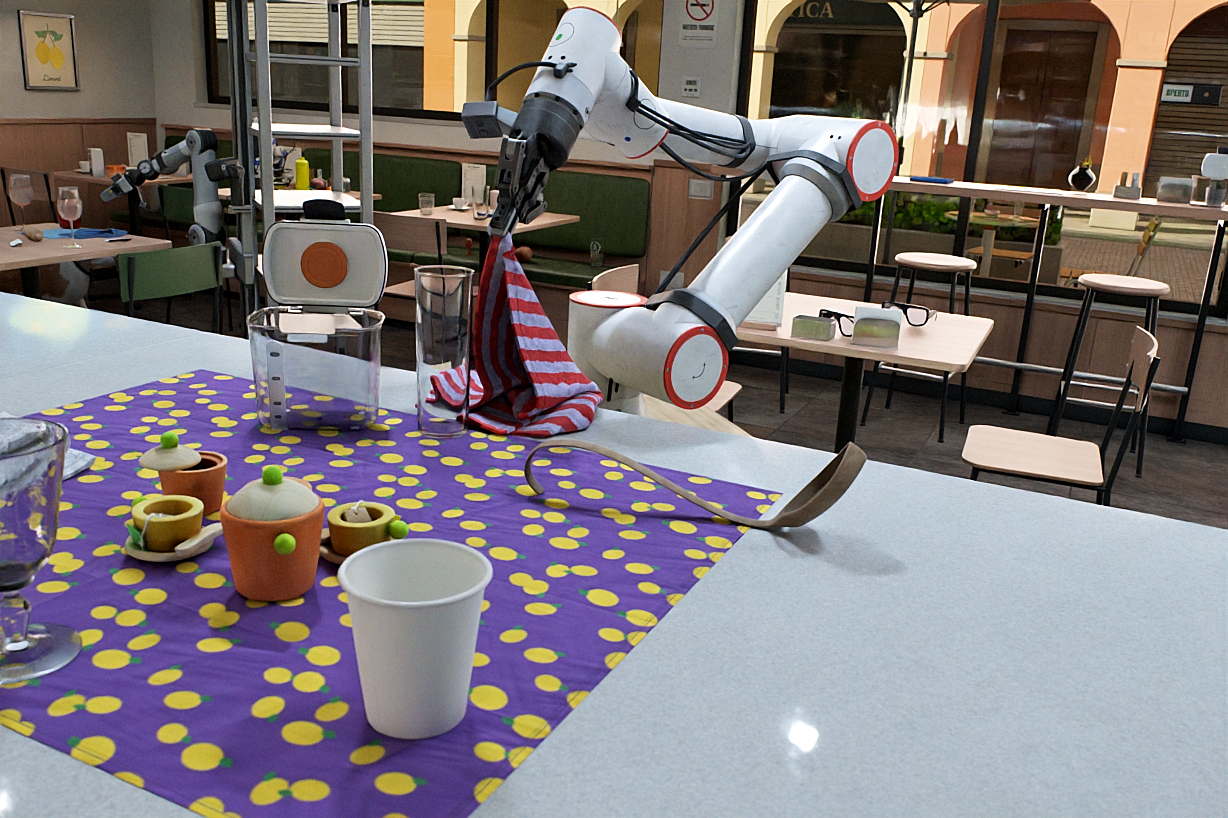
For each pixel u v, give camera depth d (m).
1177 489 4.118
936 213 7.866
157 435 1.112
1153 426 4.831
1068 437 4.706
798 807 0.586
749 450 1.174
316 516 0.770
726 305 1.460
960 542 0.957
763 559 0.899
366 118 3.824
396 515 0.883
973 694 0.709
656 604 0.807
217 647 0.712
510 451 1.125
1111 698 0.713
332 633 0.739
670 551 0.902
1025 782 0.618
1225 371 4.654
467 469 1.066
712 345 1.437
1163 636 0.802
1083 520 1.025
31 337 1.477
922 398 5.202
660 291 1.549
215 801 0.562
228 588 0.794
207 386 1.293
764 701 0.687
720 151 1.423
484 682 0.689
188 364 1.387
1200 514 3.868
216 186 3.971
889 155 1.567
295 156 5.941
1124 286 4.106
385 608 0.589
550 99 1.238
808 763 0.625
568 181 5.796
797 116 1.628
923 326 3.144
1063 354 4.933
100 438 1.094
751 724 0.661
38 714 0.628
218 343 1.500
